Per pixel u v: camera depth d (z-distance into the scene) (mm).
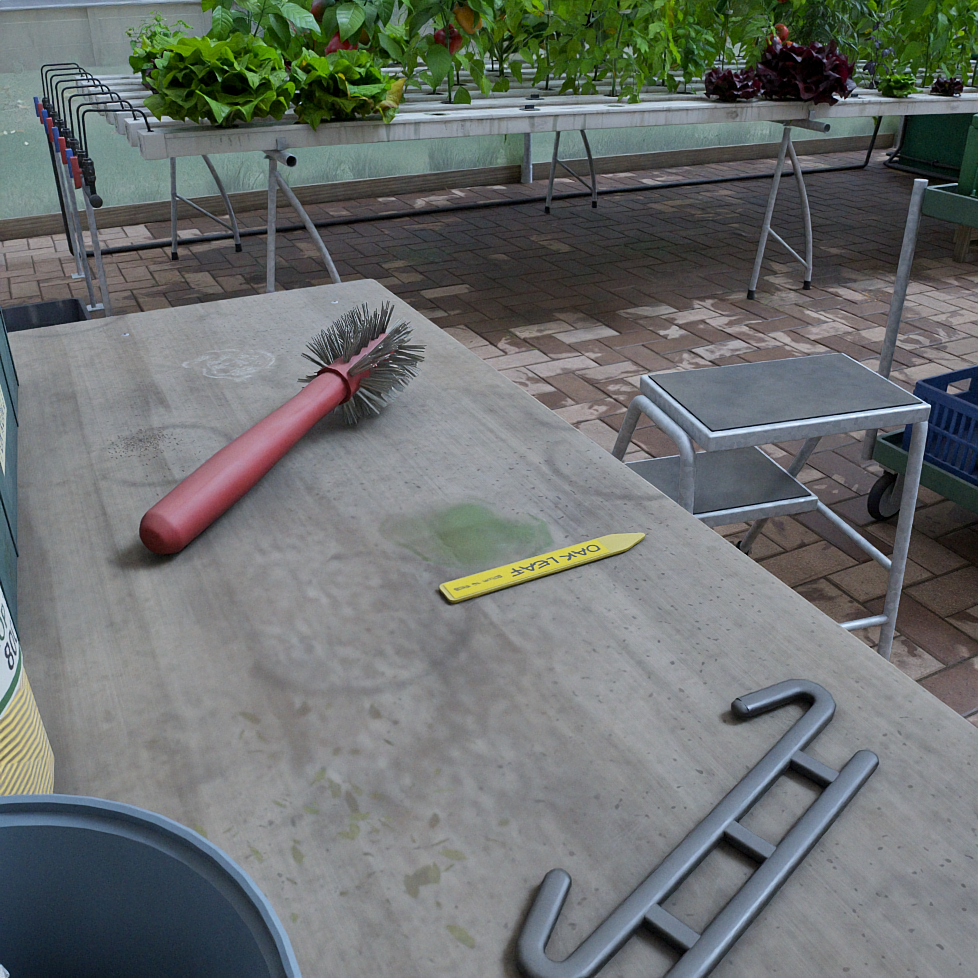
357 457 616
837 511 2228
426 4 2704
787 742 381
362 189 5137
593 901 324
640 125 2973
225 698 415
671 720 403
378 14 2673
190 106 2313
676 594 483
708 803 362
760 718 403
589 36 3106
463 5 2775
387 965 303
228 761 382
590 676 428
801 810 359
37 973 272
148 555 515
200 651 443
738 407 1391
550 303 3571
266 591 486
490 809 361
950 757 382
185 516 506
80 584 491
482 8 2788
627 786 370
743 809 352
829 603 1906
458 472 598
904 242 1883
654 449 2507
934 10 3664
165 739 393
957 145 5685
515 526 540
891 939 309
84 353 783
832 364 1540
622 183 5507
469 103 2941
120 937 266
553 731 397
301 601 478
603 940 303
